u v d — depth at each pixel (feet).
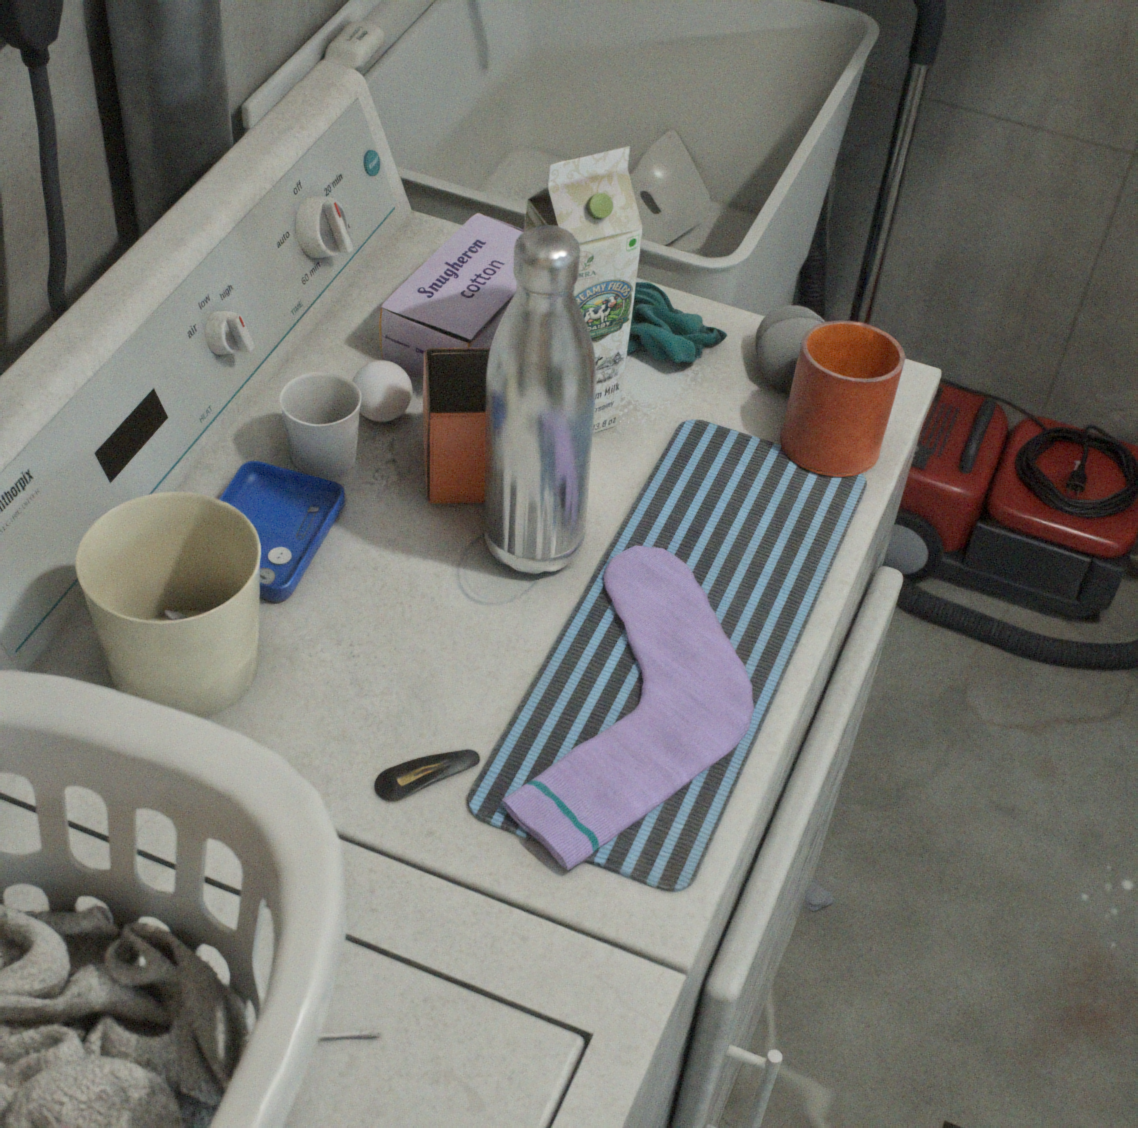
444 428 4.479
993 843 7.700
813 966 7.229
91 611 3.957
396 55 6.591
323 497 4.662
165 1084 3.102
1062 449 8.551
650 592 4.456
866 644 5.178
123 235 5.805
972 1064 6.967
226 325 4.701
